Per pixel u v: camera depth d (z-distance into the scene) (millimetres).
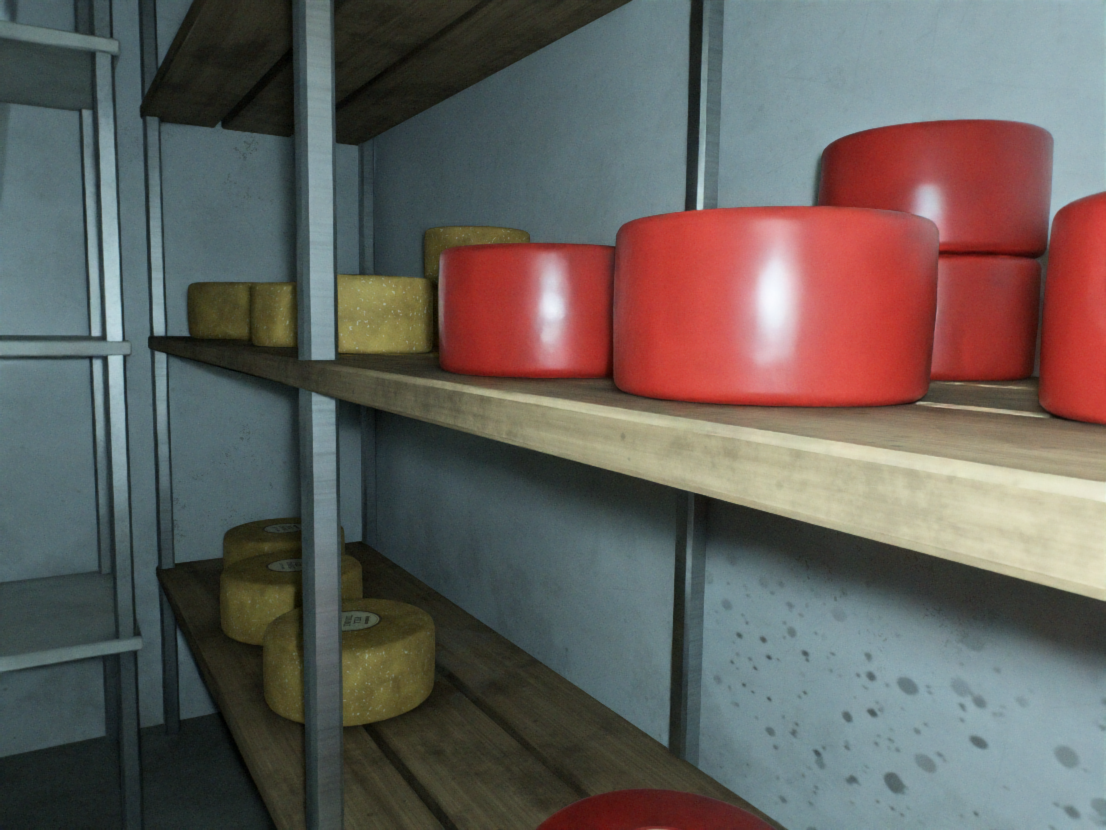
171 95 1275
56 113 1386
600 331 448
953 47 614
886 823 692
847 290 295
